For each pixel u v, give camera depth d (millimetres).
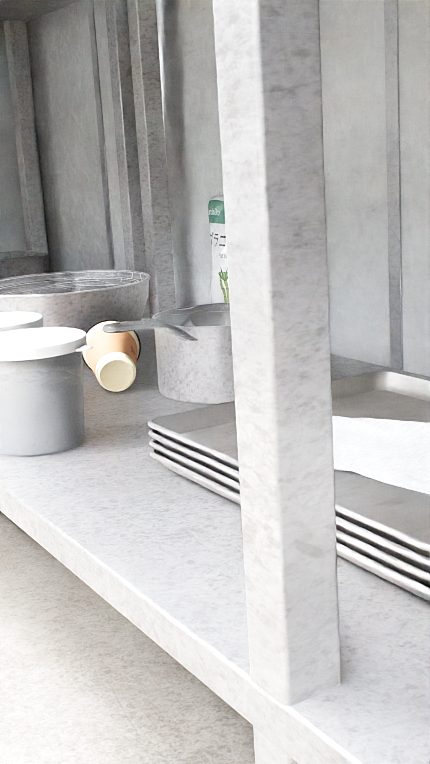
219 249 1459
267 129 453
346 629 598
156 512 814
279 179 461
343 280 1414
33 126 2244
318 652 523
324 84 1377
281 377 480
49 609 1094
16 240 2351
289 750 522
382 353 1366
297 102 459
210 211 1481
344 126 1355
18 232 2350
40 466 956
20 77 2210
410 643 577
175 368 1163
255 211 465
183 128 1735
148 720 867
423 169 1236
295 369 484
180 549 734
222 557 715
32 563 1223
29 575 1188
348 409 978
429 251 1251
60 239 2317
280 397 482
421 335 1291
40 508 839
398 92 1251
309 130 465
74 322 1337
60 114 2194
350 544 678
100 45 1964
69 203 2234
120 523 794
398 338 1327
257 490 507
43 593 1136
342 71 1339
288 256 471
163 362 1182
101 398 1214
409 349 1316
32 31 2253
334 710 513
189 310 1284
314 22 456
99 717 877
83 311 1333
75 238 2238
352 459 814
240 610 631
